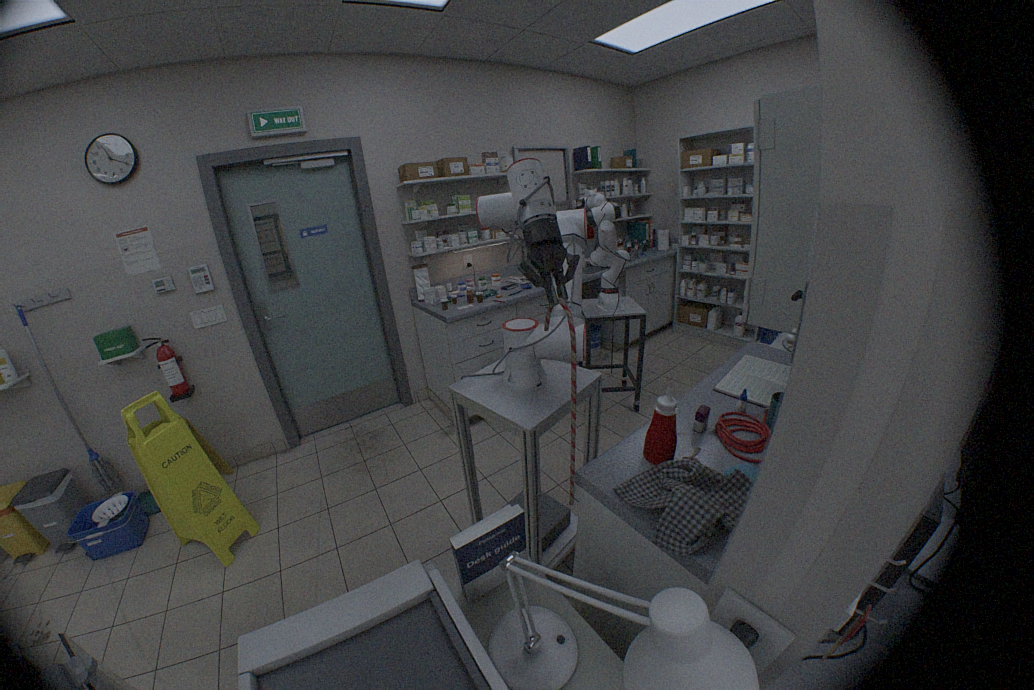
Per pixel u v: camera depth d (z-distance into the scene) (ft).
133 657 3.019
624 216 10.625
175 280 5.858
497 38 6.495
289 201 6.812
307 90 6.146
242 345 6.747
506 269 9.425
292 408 7.860
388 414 8.718
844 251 0.545
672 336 10.568
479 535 1.895
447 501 5.686
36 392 4.855
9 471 4.685
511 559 1.497
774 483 0.779
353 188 7.319
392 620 1.520
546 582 1.226
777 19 5.048
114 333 5.174
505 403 3.249
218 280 6.251
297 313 7.442
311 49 5.776
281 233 10.895
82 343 5.197
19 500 4.084
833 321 0.595
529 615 1.595
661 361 9.152
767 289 2.158
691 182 9.522
